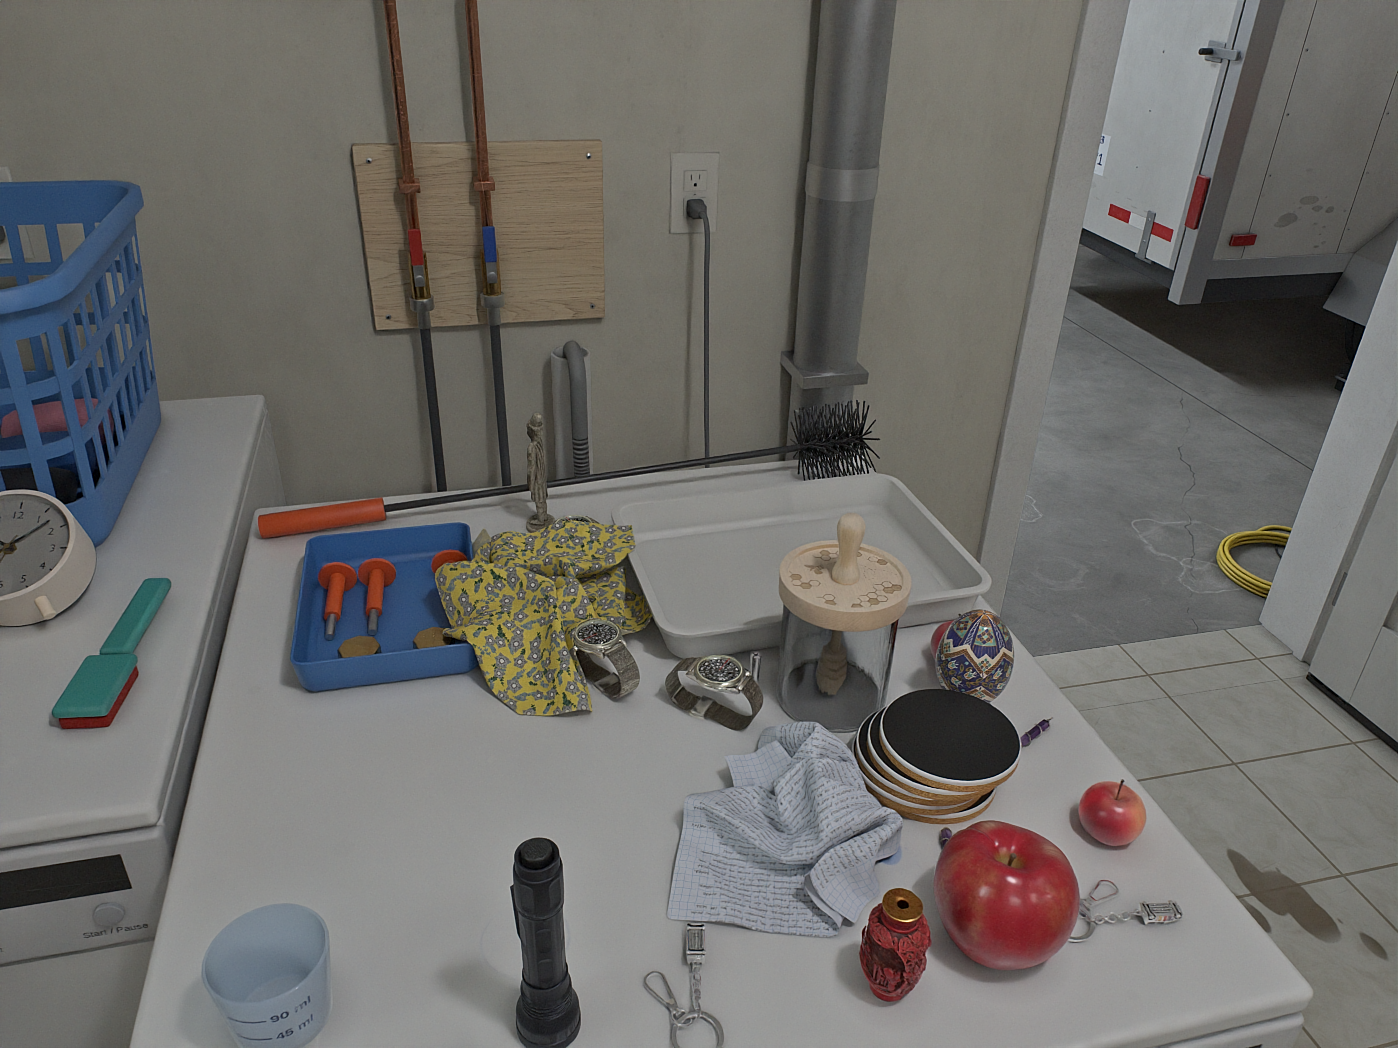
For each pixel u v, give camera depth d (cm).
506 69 141.5
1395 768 222.0
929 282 172.9
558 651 83.8
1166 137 376.4
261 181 141.0
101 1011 81.9
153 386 121.8
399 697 83.9
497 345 154.9
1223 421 376.3
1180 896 68.8
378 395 159.7
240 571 99.6
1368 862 199.3
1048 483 330.8
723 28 145.6
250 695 83.6
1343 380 397.6
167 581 93.3
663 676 87.2
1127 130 396.8
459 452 167.6
